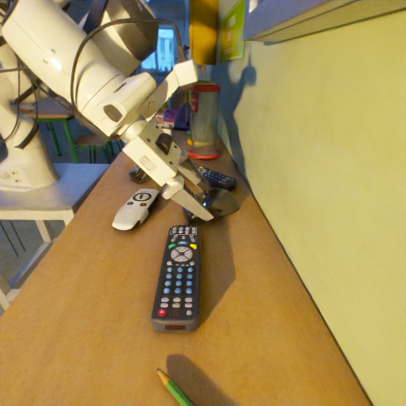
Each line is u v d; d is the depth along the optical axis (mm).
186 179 582
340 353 230
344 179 224
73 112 356
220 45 874
